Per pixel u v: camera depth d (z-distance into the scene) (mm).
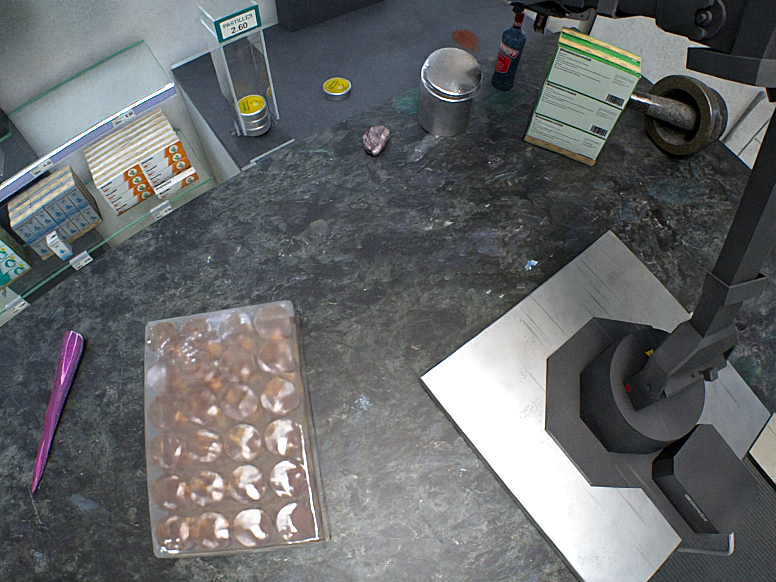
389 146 682
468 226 618
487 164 670
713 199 662
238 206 628
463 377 506
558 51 534
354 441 489
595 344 516
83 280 573
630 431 406
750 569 1000
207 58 1013
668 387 358
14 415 482
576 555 416
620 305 549
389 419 501
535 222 624
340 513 454
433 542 441
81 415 489
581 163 680
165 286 570
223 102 933
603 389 432
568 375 498
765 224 252
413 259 593
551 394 488
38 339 531
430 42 1041
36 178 889
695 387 416
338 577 423
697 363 341
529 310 544
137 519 439
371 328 550
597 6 323
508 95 747
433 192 643
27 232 873
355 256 594
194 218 619
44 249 943
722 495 388
